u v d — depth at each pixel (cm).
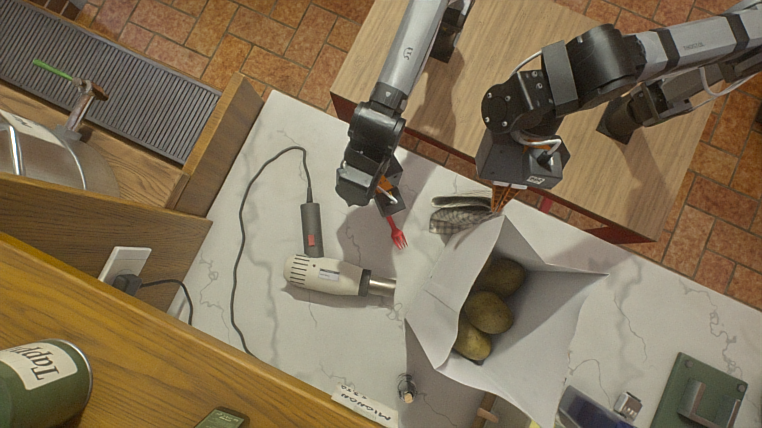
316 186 85.9
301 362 82.1
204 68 183.5
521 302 69.1
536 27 92.6
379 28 92.8
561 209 175.4
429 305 66.3
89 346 35.8
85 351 35.7
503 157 52.6
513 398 56.2
